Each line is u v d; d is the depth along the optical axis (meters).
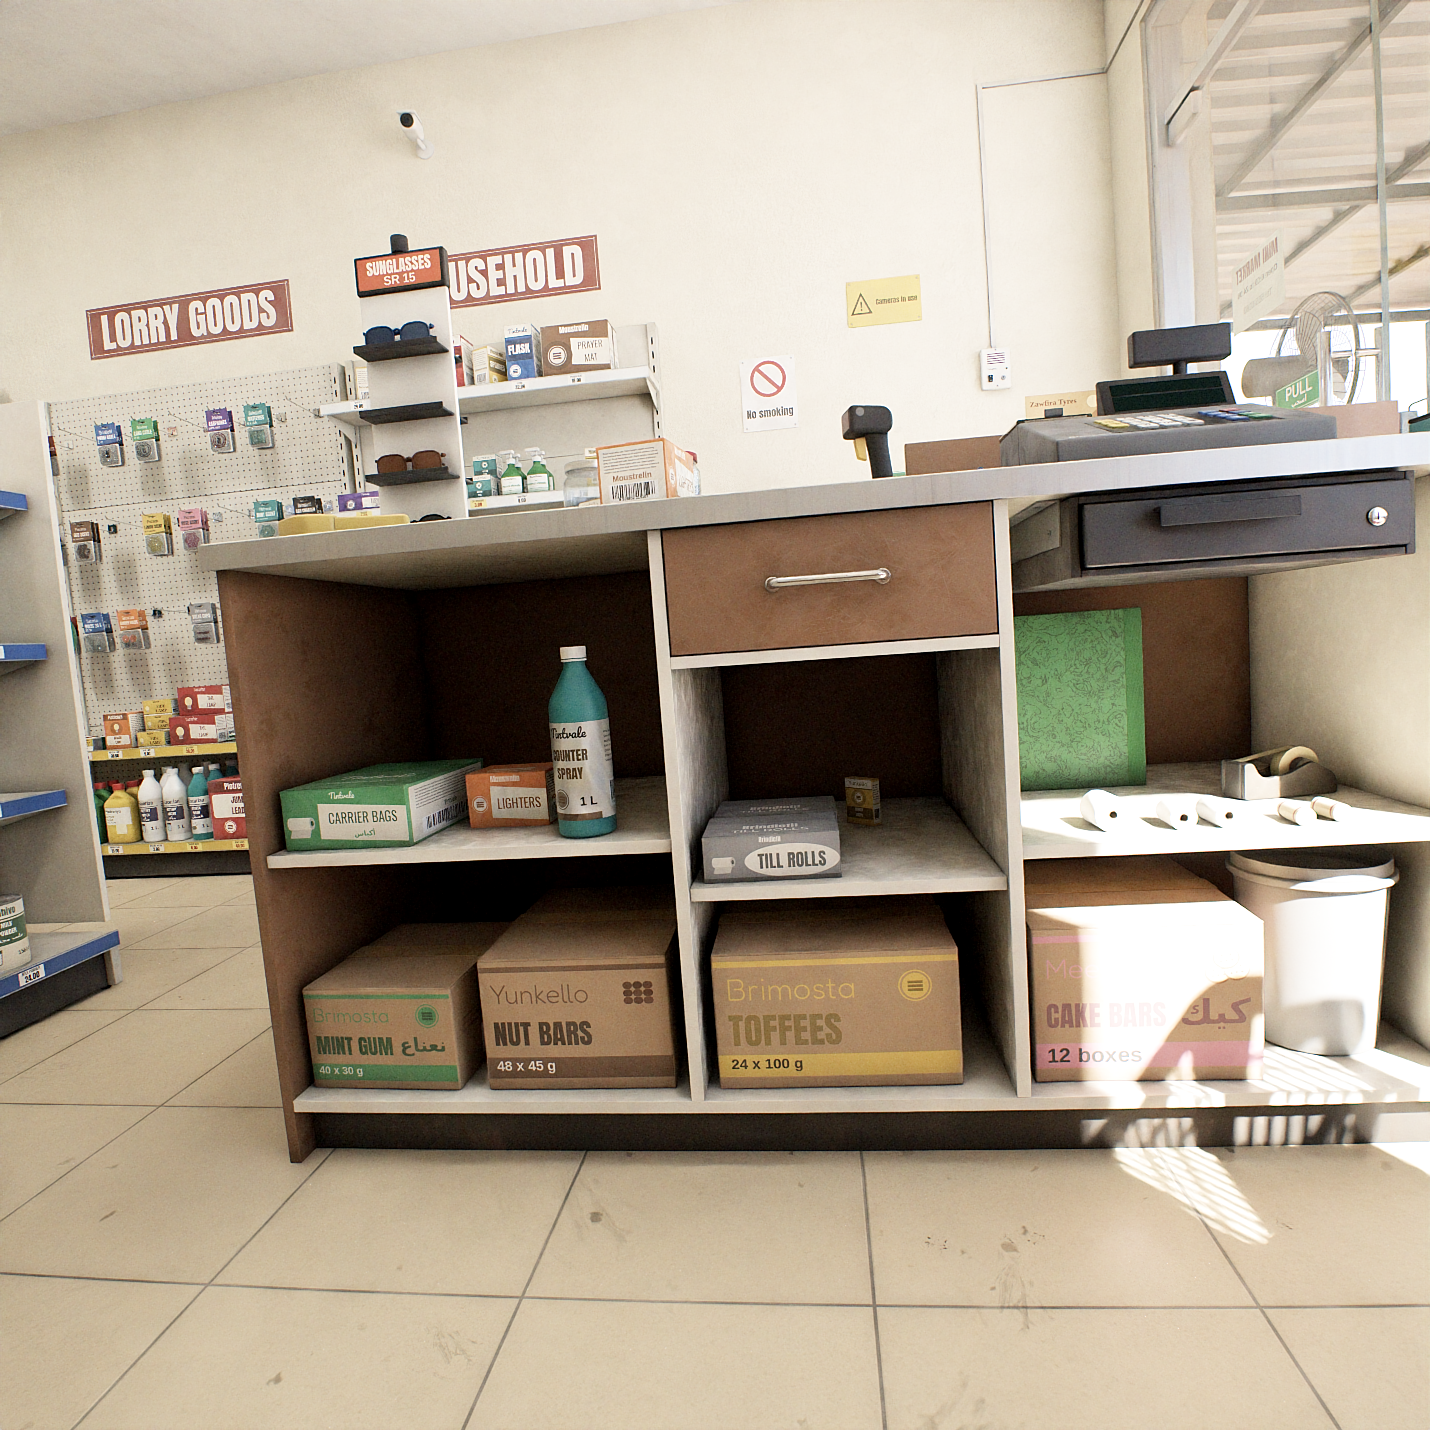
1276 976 1.181
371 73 3.136
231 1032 1.745
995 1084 1.159
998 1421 0.764
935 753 1.666
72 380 3.390
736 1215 1.079
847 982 1.165
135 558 3.373
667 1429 0.782
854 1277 0.957
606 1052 1.216
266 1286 1.003
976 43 2.887
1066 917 1.166
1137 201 2.682
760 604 1.098
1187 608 1.586
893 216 2.973
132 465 3.337
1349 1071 1.114
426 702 1.769
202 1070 1.581
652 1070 1.212
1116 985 1.126
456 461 1.571
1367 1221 0.972
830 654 1.096
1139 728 1.418
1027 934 1.155
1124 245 2.817
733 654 1.110
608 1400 0.818
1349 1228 0.964
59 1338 0.934
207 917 2.611
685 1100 1.179
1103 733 1.425
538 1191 1.156
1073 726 1.430
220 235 3.262
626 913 1.389
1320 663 1.355
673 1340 0.886
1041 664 1.427
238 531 3.310
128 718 3.233
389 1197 1.163
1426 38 3.160
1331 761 1.341
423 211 3.162
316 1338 0.918
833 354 3.041
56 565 1.981
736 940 1.231
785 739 1.697
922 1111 1.180
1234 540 1.022
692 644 1.113
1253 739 1.586
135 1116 1.424
